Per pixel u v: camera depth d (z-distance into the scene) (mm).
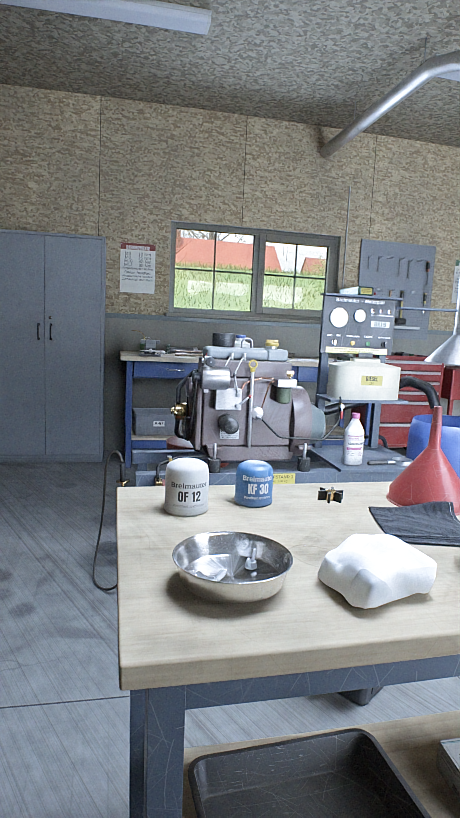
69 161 4286
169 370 4071
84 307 4075
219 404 2352
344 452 2544
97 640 1892
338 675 594
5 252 3886
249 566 669
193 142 4474
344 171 4801
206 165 4529
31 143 4202
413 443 2835
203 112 4450
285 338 4940
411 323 5172
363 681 604
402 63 3493
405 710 1603
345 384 2652
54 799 1237
